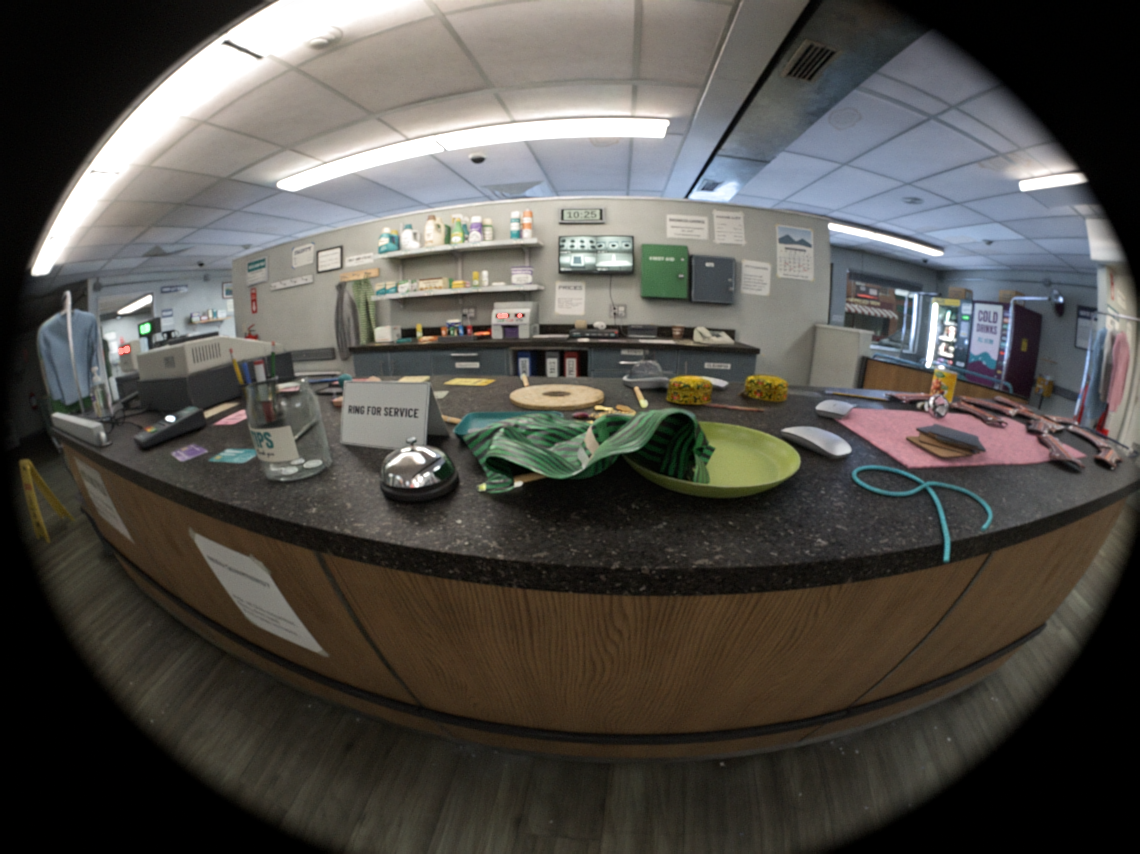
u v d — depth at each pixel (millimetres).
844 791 319
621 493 372
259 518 293
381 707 547
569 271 2443
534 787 491
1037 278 2160
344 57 629
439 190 2577
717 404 709
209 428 536
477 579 277
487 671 397
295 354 2936
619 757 547
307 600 393
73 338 806
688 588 261
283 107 829
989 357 2869
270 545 359
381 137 1435
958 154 984
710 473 402
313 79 705
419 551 273
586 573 263
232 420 584
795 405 713
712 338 2205
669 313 2565
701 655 345
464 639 369
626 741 450
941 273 4156
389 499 346
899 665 357
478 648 374
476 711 469
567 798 459
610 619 329
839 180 2067
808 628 320
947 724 377
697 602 311
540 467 321
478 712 470
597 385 877
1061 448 334
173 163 818
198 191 1291
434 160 1919
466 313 2694
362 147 1507
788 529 292
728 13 493
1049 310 2089
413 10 459
